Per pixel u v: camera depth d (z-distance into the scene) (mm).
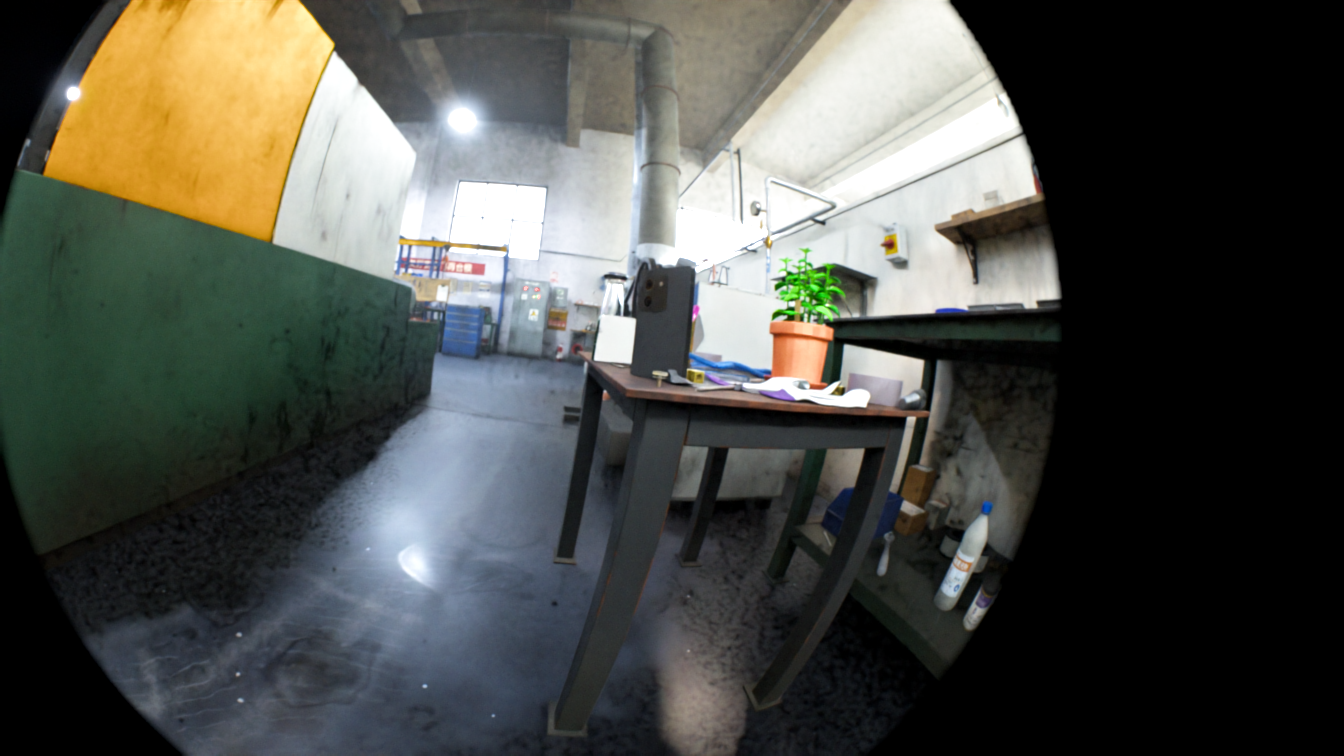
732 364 729
